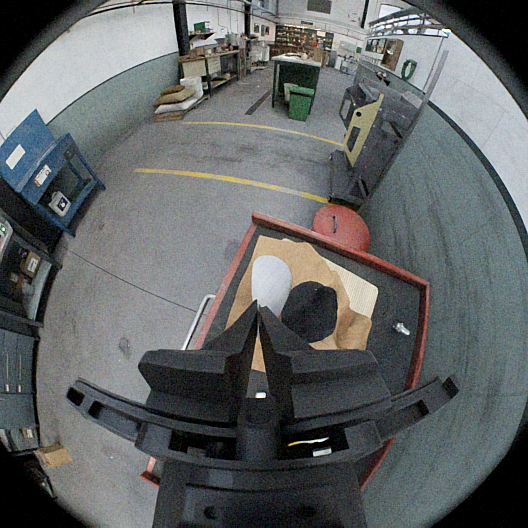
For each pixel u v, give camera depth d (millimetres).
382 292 341
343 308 310
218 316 321
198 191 1556
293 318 299
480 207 260
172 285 1211
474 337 223
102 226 1412
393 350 291
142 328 1077
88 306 1098
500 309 159
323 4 2298
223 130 2016
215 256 1306
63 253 1284
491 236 220
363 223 923
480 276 253
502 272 173
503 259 172
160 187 1590
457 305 325
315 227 905
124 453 614
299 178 1644
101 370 906
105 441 622
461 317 295
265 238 373
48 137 760
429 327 422
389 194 897
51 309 1031
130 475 501
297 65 1599
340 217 920
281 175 1652
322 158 1803
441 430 169
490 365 134
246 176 1636
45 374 730
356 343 248
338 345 244
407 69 1062
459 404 169
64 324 1000
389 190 899
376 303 332
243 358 71
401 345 294
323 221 908
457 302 328
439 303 408
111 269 1240
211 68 2154
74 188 1435
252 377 279
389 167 902
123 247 1322
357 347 266
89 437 587
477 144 217
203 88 2548
